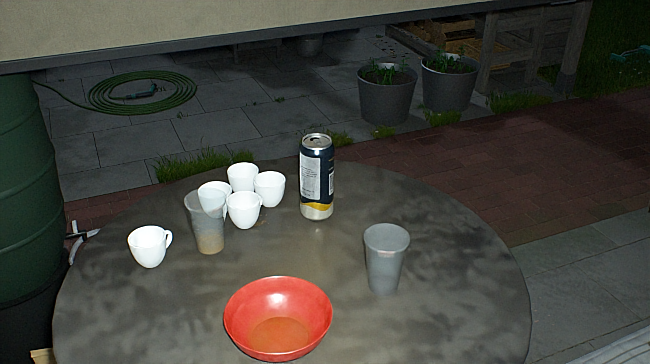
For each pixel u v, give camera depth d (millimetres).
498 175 3424
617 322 2437
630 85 4569
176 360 862
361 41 5415
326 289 992
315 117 4058
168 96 4344
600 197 3232
